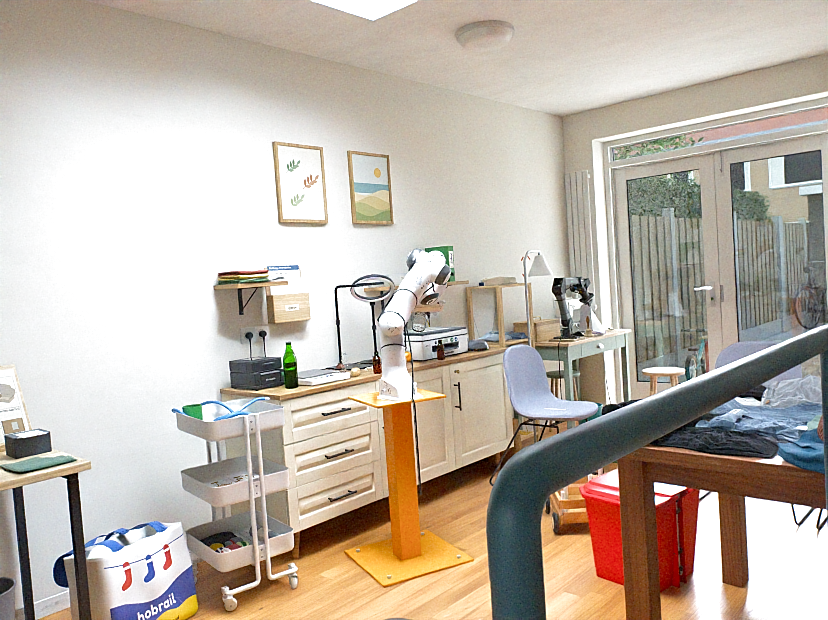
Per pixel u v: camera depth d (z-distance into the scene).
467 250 4.925
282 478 2.875
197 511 3.332
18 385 2.684
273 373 3.345
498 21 3.557
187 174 3.327
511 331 5.034
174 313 3.264
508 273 5.294
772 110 4.976
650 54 4.317
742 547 2.644
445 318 4.731
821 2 3.616
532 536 0.301
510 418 4.417
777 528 3.202
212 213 3.422
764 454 1.781
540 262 4.793
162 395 3.212
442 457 3.922
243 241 3.552
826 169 4.827
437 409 3.894
